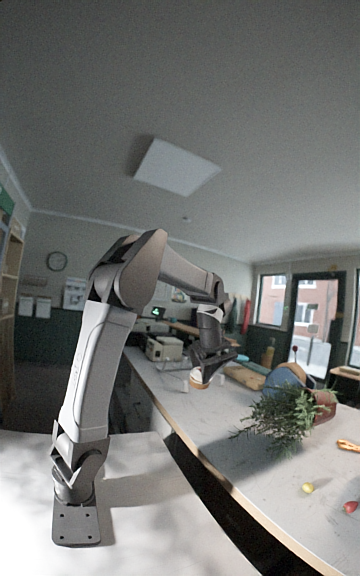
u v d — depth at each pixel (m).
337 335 2.557
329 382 2.262
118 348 0.254
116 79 0.611
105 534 0.148
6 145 0.962
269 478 0.282
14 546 0.073
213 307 0.471
